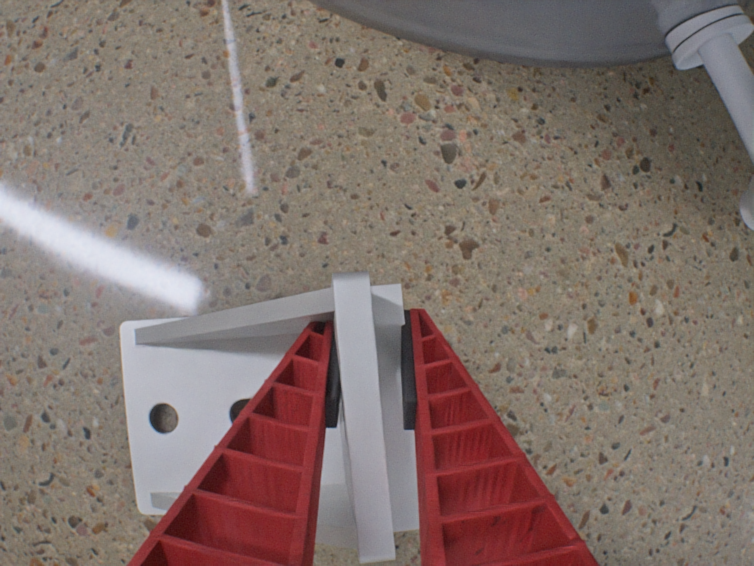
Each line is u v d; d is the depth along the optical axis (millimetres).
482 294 171
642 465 167
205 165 171
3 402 156
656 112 185
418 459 99
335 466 155
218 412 155
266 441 99
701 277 177
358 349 106
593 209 178
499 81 182
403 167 175
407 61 181
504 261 173
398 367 128
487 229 174
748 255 180
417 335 125
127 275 165
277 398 108
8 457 153
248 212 170
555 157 179
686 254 178
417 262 171
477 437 98
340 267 169
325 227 171
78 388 159
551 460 165
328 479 154
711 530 165
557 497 164
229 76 176
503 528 81
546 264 174
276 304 121
